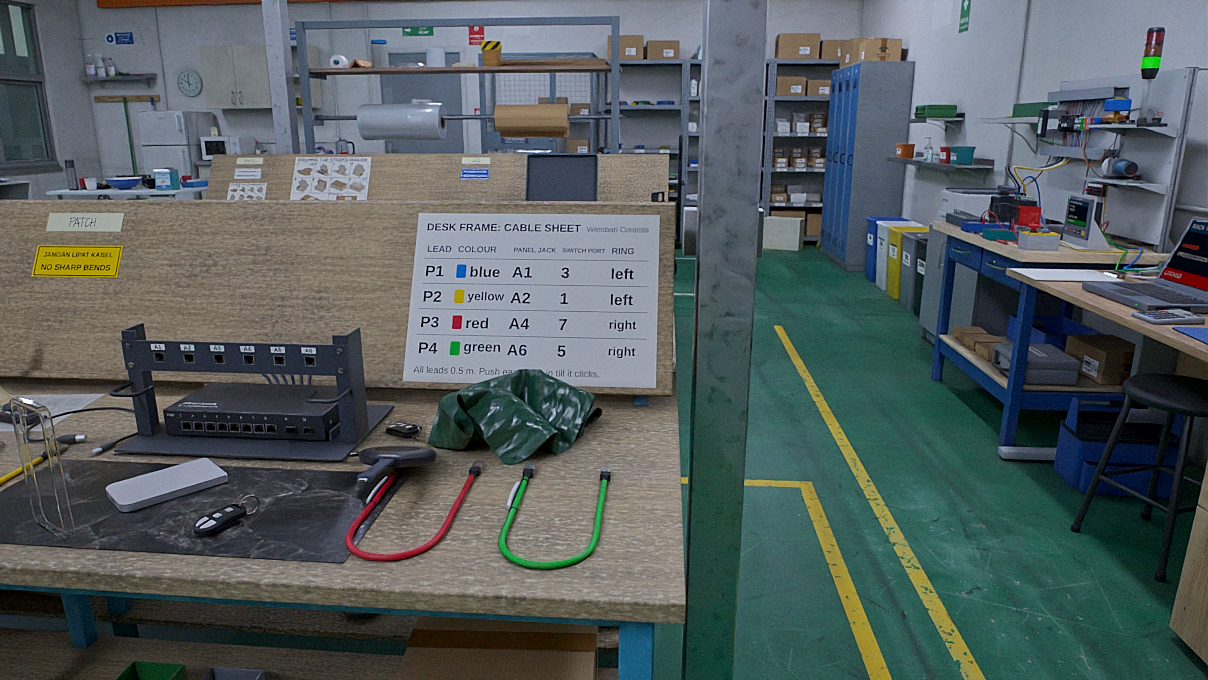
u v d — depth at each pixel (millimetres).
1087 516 2531
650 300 1285
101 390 1322
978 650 1878
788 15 8280
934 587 2143
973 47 5192
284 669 1556
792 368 4122
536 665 1293
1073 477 2719
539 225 1328
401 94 8831
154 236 1378
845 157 6970
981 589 2131
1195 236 2352
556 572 782
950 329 4205
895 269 5768
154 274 1361
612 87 4049
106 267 1371
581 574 778
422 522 881
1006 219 3596
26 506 907
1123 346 3117
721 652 1522
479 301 1306
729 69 1238
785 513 2565
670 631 1960
